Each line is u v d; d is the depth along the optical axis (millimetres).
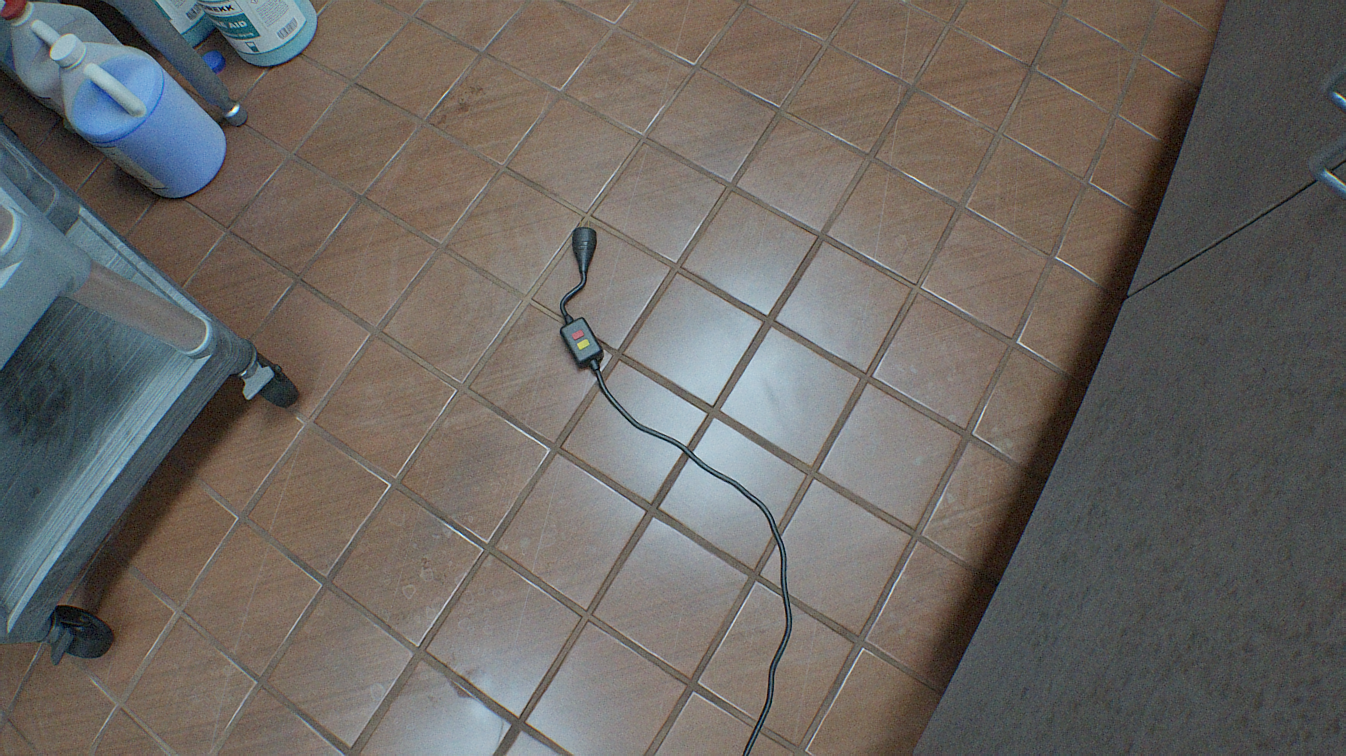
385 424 963
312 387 978
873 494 933
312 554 916
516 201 1055
